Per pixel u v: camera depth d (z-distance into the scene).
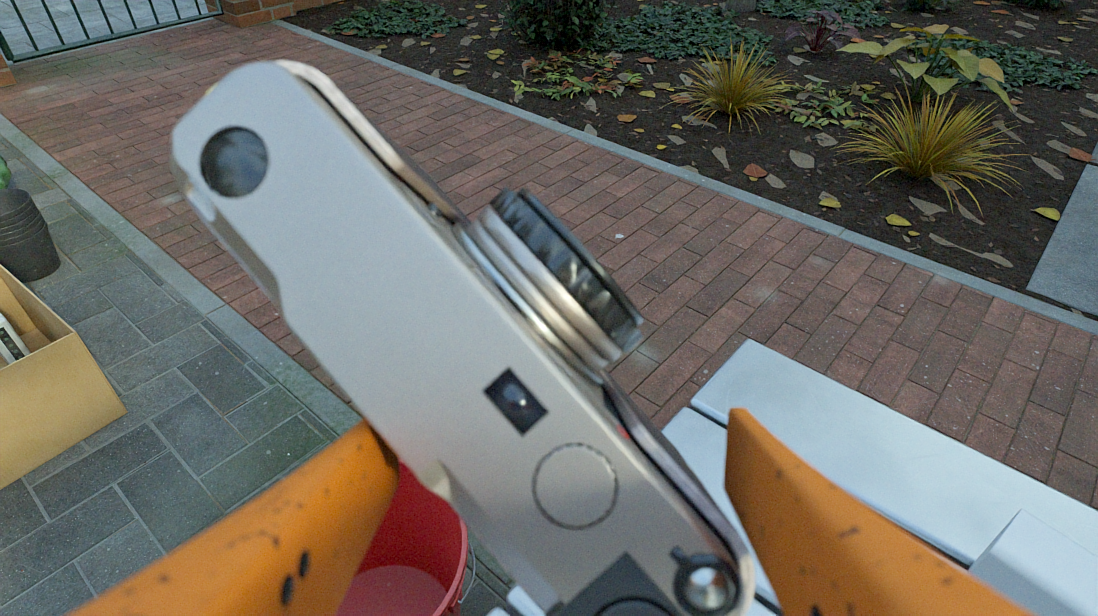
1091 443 1.237
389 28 3.131
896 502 0.309
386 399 0.108
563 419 0.105
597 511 0.104
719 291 1.592
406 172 0.126
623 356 1.415
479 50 2.957
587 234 1.786
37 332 1.459
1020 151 2.192
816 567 0.083
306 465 0.097
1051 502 0.309
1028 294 1.591
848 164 2.115
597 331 0.131
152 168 2.070
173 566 0.069
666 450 0.123
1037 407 1.306
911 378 1.368
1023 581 0.238
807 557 0.086
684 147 2.208
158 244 1.742
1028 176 2.058
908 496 0.311
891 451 0.332
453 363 0.107
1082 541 0.293
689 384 1.351
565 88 2.602
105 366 1.384
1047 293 1.587
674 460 0.120
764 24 3.275
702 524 0.109
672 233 1.791
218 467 1.185
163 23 2.975
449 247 0.109
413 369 0.108
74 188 1.967
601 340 0.133
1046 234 1.798
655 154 2.158
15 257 1.550
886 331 1.482
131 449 1.216
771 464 0.102
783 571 0.095
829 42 3.062
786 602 0.094
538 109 2.441
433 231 0.109
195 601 0.063
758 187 1.993
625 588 0.104
